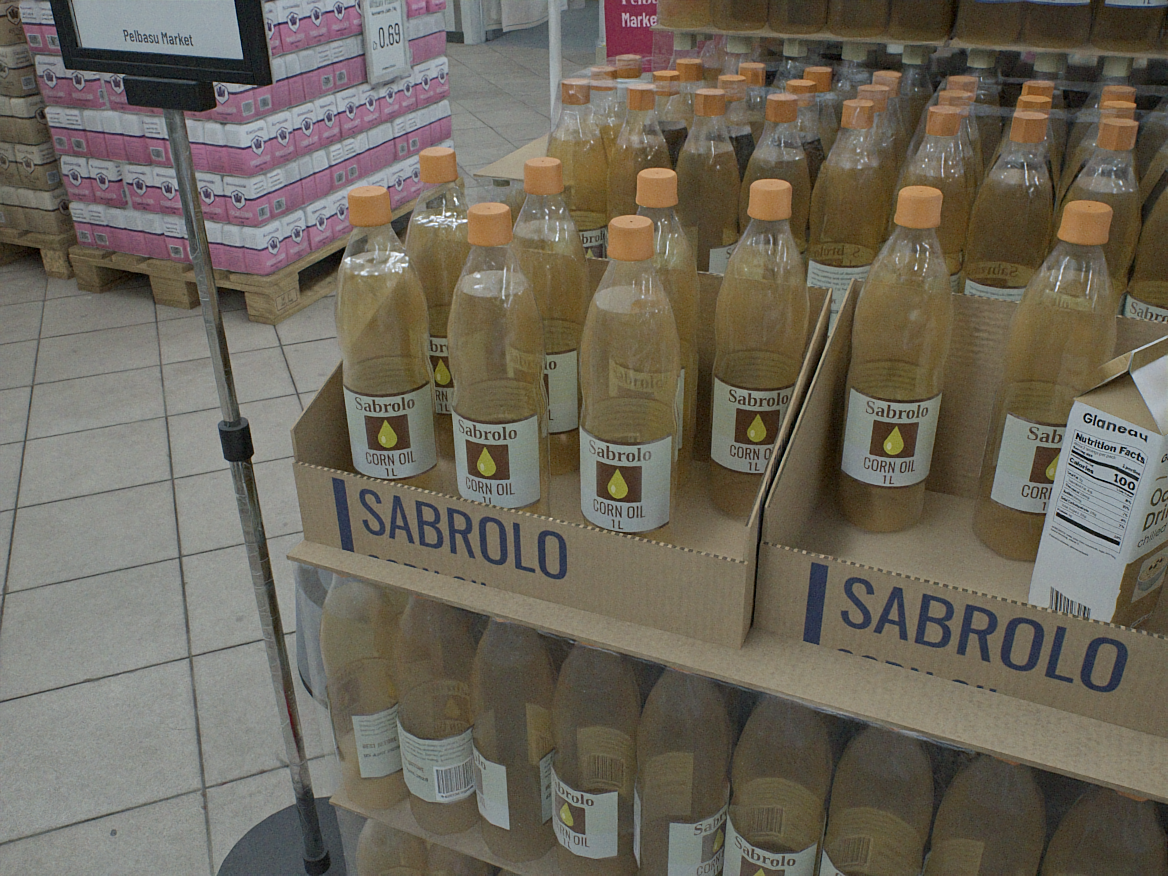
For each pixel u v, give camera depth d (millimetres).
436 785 1009
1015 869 896
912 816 910
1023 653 759
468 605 881
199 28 971
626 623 857
